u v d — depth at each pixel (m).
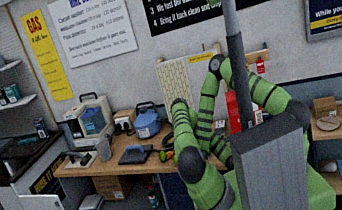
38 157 2.665
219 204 1.082
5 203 2.632
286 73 1.899
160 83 2.151
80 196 2.575
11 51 2.759
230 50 0.872
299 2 1.700
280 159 0.819
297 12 1.726
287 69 1.886
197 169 1.043
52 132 3.071
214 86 1.279
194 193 1.089
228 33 0.856
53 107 2.899
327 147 2.005
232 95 1.745
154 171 1.893
